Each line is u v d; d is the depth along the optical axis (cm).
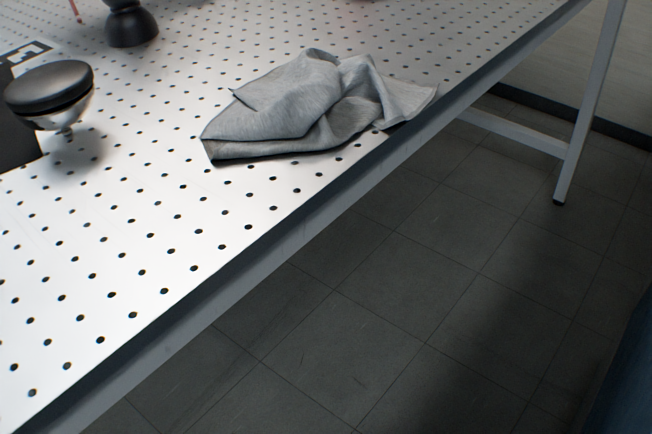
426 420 112.6
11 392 26.4
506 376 119.6
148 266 33.5
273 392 120.1
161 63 57.3
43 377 27.1
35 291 32.1
